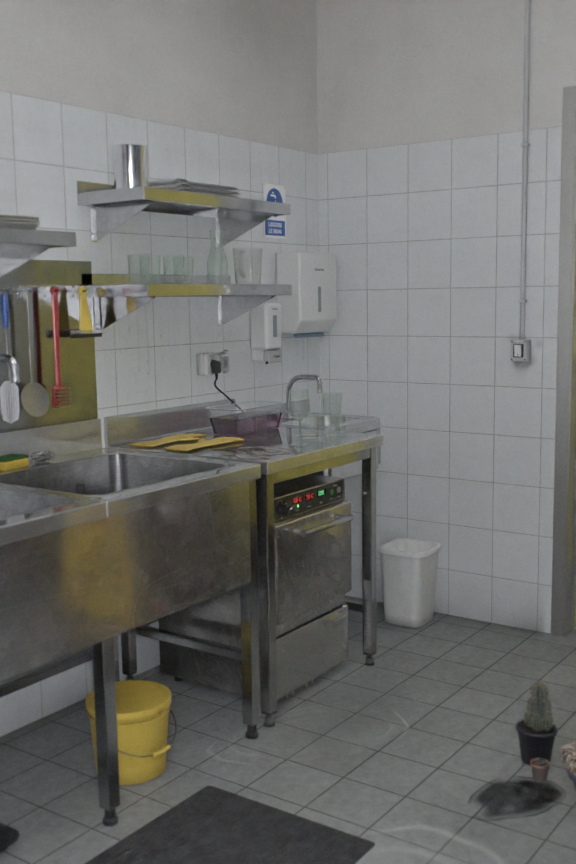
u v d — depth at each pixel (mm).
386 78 4146
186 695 3446
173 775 2866
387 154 4185
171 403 3697
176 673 3531
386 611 4160
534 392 3936
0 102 2978
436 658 3763
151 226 3547
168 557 2695
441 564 4270
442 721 3204
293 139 4223
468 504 4162
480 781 2804
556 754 2962
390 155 4178
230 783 2814
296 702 3372
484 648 3863
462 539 4198
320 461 3312
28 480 2968
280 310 4065
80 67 3226
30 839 2535
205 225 3789
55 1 3124
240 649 3235
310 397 4461
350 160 4291
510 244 3920
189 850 2470
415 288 4184
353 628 4120
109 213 3266
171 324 3669
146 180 3192
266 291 3632
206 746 3049
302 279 4116
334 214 4370
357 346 4383
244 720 3098
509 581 4096
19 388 3101
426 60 4033
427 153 4079
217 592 2882
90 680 3448
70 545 2398
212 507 2837
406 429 4290
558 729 3132
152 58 3495
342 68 4260
